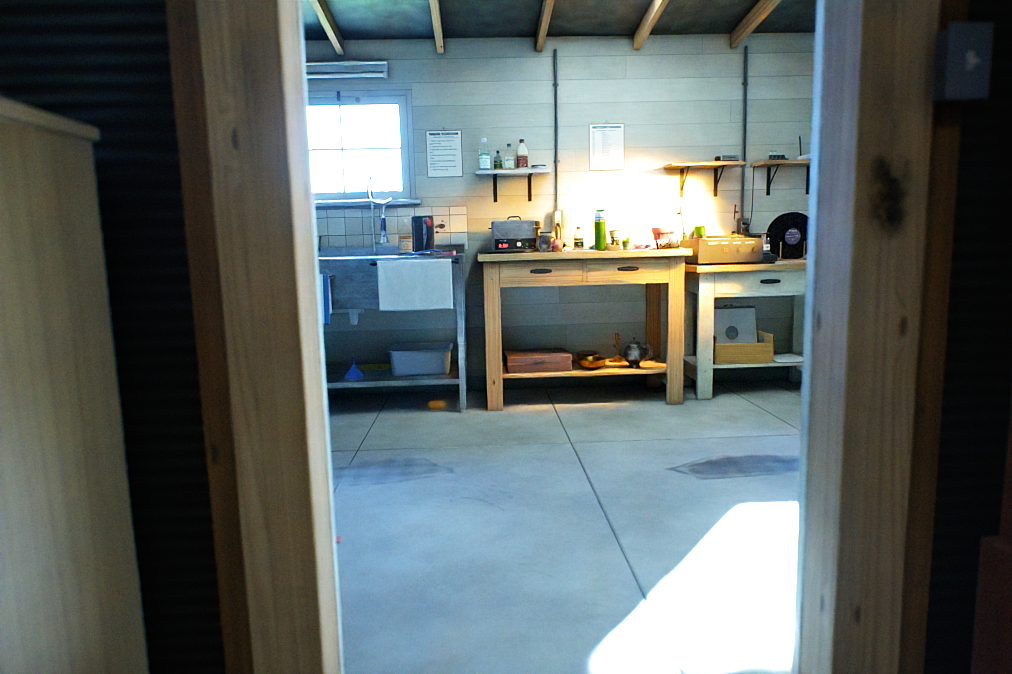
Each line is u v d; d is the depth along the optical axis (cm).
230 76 104.5
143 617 126.4
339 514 242.1
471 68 414.9
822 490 123.7
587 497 252.0
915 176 110.5
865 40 107.2
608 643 160.3
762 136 426.9
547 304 436.9
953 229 121.1
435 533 224.0
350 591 187.7
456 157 421.7
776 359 412.3
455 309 435.2
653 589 184.5
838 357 116.8
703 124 424.6
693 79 420.5
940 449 126.9
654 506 241.9
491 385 384.1
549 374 388.7
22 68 112.2
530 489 261.7
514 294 435.3
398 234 426.9
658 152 426.0
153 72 113.0
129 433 121.1
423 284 363.7
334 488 268.4
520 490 260.9
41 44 111.5
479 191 425.4
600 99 420.2
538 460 296.3
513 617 172.5
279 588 116.4
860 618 121.2
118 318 118.4
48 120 90.4
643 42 405.5
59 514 92.5
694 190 430.1
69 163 97.2
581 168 425.7
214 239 107.8
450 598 182.6
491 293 376.8
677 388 388.3
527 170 407.1
